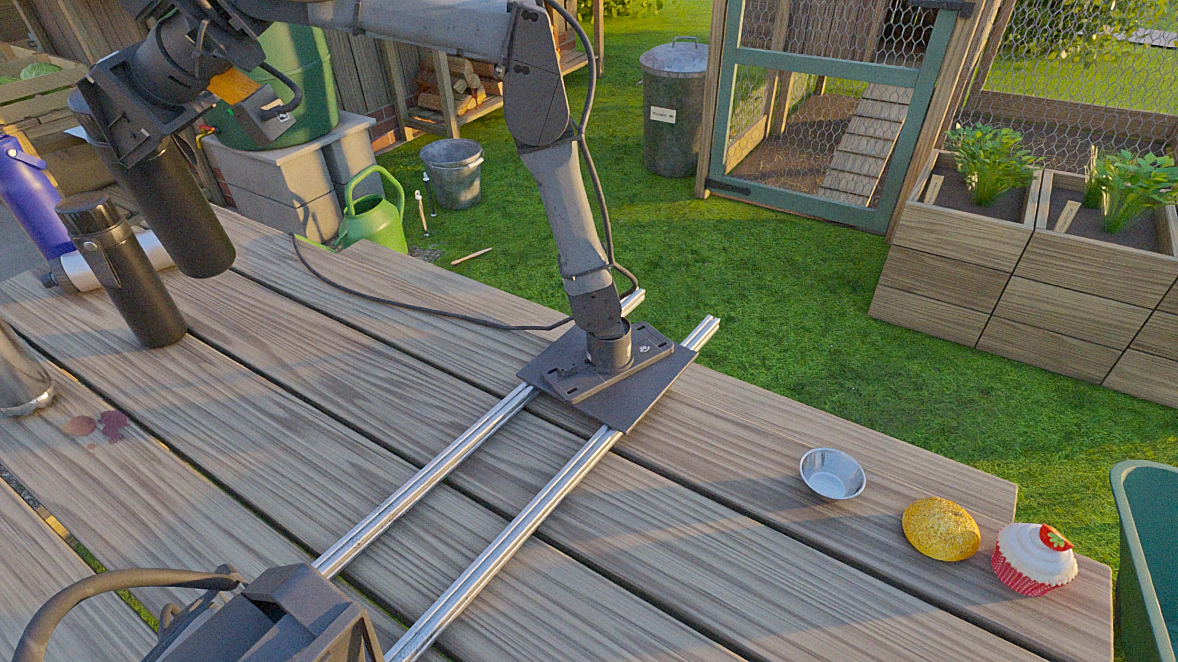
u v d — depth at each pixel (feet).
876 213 8.079
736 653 1.941
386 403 2.768
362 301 3.384
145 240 3.553
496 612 2.006
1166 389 5.763
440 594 2.060
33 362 2.723
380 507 2.252
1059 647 1.865
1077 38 15.252
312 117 7.915
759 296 7.422
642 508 2.297
